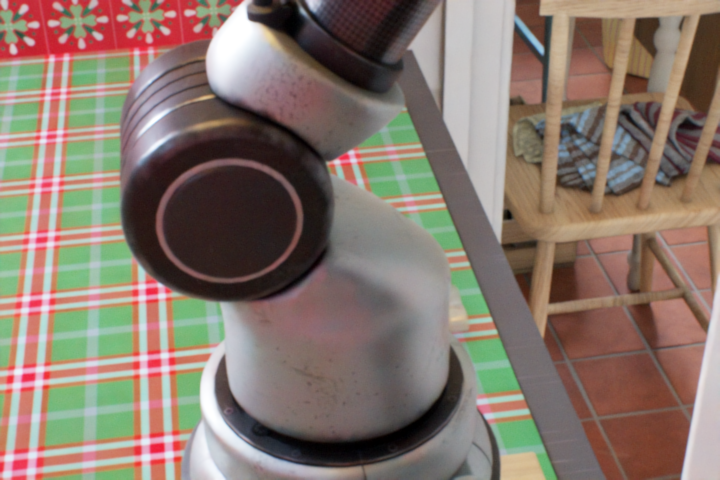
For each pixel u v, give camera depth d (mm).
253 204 415
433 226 983
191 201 411
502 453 771
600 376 2197
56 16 1233
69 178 1053
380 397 466
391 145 1091
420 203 1012
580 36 3366
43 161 1078
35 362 851
